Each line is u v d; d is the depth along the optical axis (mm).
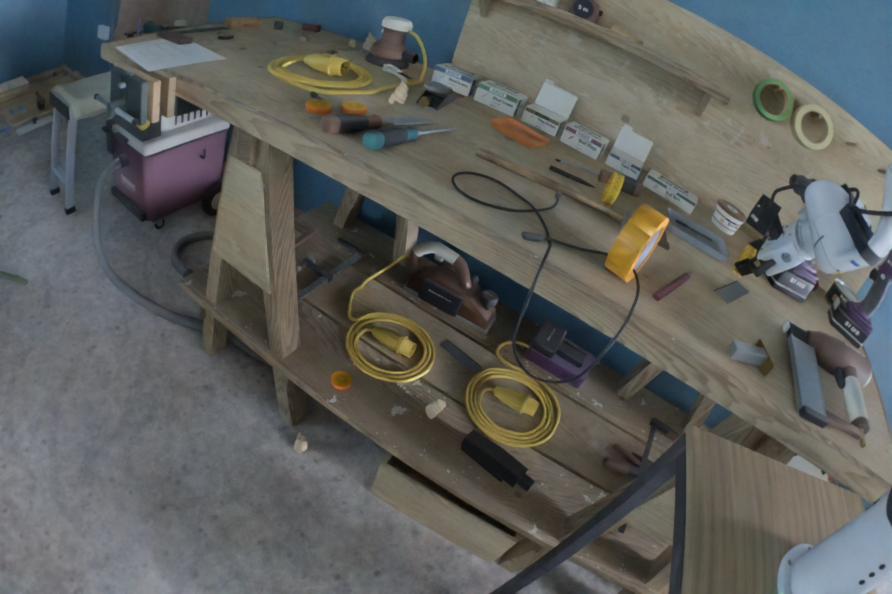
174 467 1057
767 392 572
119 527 866
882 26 673
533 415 1204
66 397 1053
